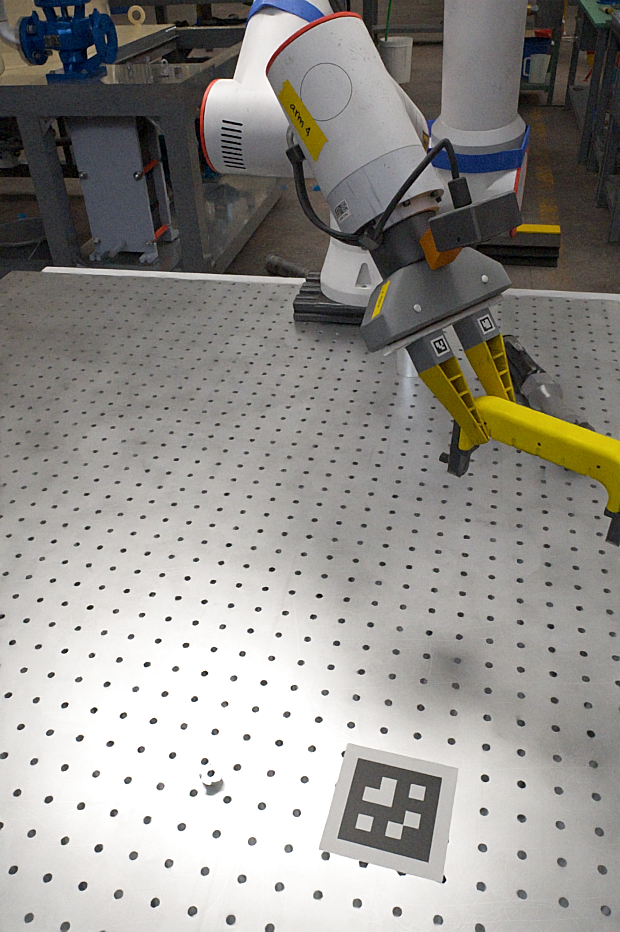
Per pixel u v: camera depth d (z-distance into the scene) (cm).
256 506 77.6
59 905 47.1
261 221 372.8
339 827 50.4
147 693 59.7
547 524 73.4
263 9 65.0
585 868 47.5
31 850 50.0
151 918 46.3
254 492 79.4
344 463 82.8
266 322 111.2
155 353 105.0
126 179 299.3
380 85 51.3
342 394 94.2
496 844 49.0
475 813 50.7
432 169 52.9
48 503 79.4
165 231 330.2
